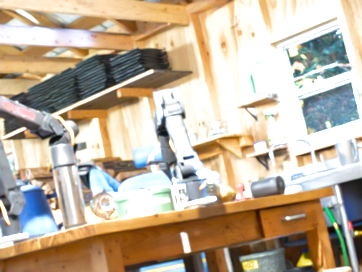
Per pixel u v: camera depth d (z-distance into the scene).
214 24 6.004
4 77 7.730
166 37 6.345
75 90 6.580
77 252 2.422
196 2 5.999
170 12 5.939
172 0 6.234
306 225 3.030
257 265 4.939
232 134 5.631
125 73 6.064
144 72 5.945
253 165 5.800
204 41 6.077
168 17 5.908
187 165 2.448
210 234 2.667
